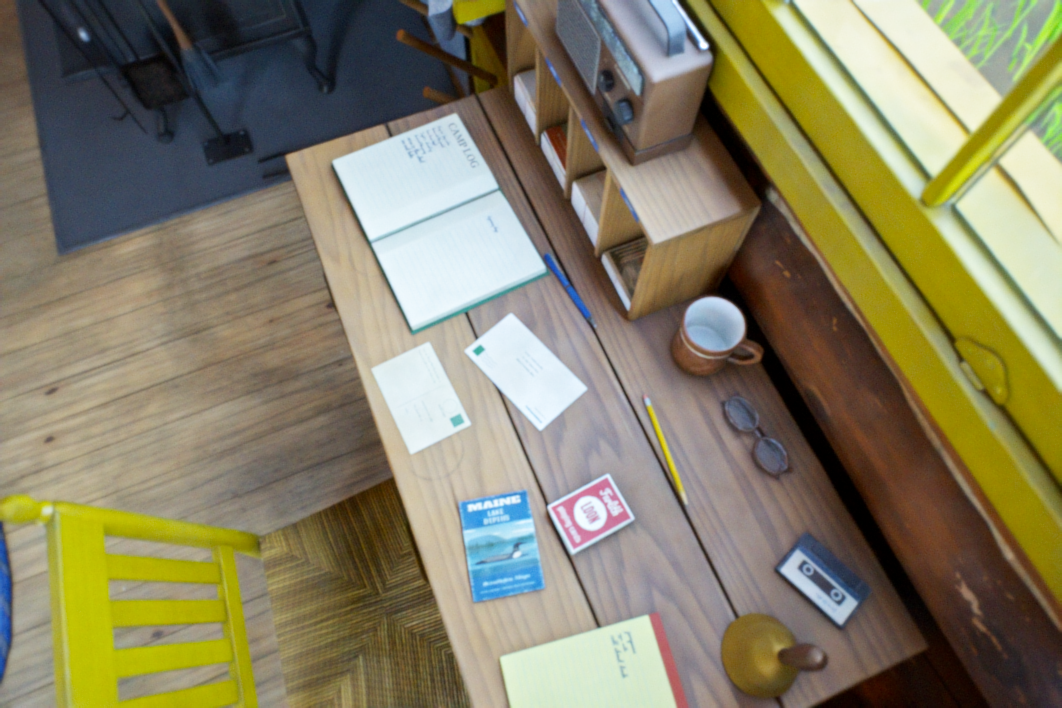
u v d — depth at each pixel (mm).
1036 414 525
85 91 2136
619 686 793
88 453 1690
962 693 861
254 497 1646
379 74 2162
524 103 1108
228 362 1783
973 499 728
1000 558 718
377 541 1172
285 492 1650
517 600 838
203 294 1862
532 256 1013
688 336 874
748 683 783
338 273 1018
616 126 834
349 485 1657
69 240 1923
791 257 867
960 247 545
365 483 1659
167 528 955
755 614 824
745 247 919
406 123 1128
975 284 535
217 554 1072
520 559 852
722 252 893
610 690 792
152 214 1957
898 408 784
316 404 1738
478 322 986
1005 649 718
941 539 758
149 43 1797
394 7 2277
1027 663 702
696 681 802
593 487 874
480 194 1060
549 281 1012
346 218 1056
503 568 848
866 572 850
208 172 2014
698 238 825
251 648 1515
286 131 2073
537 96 1010
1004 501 569
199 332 1817
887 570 919
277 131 2073
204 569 1026
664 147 820
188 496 1647
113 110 2106
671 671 799
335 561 1159
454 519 877
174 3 1730
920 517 775
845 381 827
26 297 1859
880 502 826
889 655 813
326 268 1021
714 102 924
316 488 1654
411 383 948
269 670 1498
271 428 1713
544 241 1039
